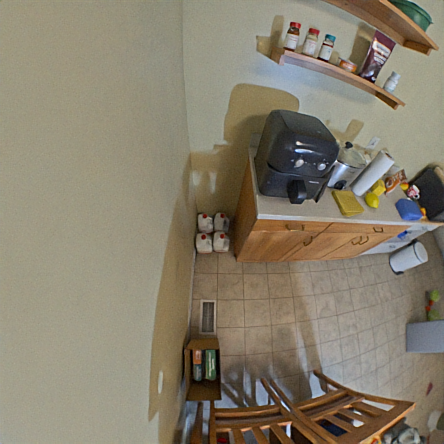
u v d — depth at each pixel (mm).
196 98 677
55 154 121
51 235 125
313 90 619
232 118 776
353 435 227
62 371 96
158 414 316
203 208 1504
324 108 691
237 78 599
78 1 56
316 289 1371
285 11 342
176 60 444
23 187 88
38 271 104
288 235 889
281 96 664
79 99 134
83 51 107
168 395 451
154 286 456
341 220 704
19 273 81
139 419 210
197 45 470
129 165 294
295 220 741
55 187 128
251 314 1223
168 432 341
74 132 142
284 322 1201
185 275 1004
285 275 1427
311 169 539
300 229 825
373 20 269
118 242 271
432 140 679
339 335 1139
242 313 1222
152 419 268
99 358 169
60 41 71
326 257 1341
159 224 505
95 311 188
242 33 432
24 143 81
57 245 134
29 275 92
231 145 925
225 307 1237
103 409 129
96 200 205
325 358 1031
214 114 755
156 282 476
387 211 770
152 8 193
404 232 1275
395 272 1496
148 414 258
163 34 290
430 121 573
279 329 1168
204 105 711
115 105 211
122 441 123
